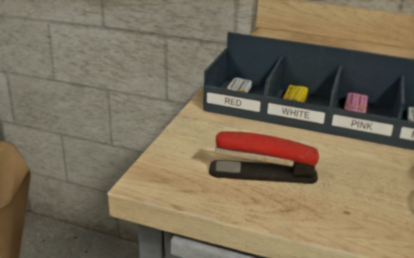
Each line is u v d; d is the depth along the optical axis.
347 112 0.762
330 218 0.606
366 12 1.165
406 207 0.626
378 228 0.590
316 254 0.570
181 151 0.738
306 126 0.798
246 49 0.907
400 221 0.602
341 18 1.193
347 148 0.754
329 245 0.563
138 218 0.646
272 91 0.844
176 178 0.677
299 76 0.894
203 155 0.729
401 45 1.170
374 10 1.161
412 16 1.132
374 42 1.191
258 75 0.922
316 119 0.786
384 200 0.639
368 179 0.681
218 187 0.660
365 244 0.565
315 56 0.866
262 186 0.664
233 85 0.900
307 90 0.885
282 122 0.810
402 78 0.813
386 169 0.704
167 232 0.681
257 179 0.672
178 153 0.733
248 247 0.602
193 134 0.783
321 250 0.565
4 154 1.152
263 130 0.799
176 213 0.618
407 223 0.598
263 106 0.809
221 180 0.674
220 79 0.911
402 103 0.729
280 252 0.588
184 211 0.615
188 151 0.739
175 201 0.632
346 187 0.664
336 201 0.636
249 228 0.590
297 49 0.872
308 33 1.240
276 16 1.249
